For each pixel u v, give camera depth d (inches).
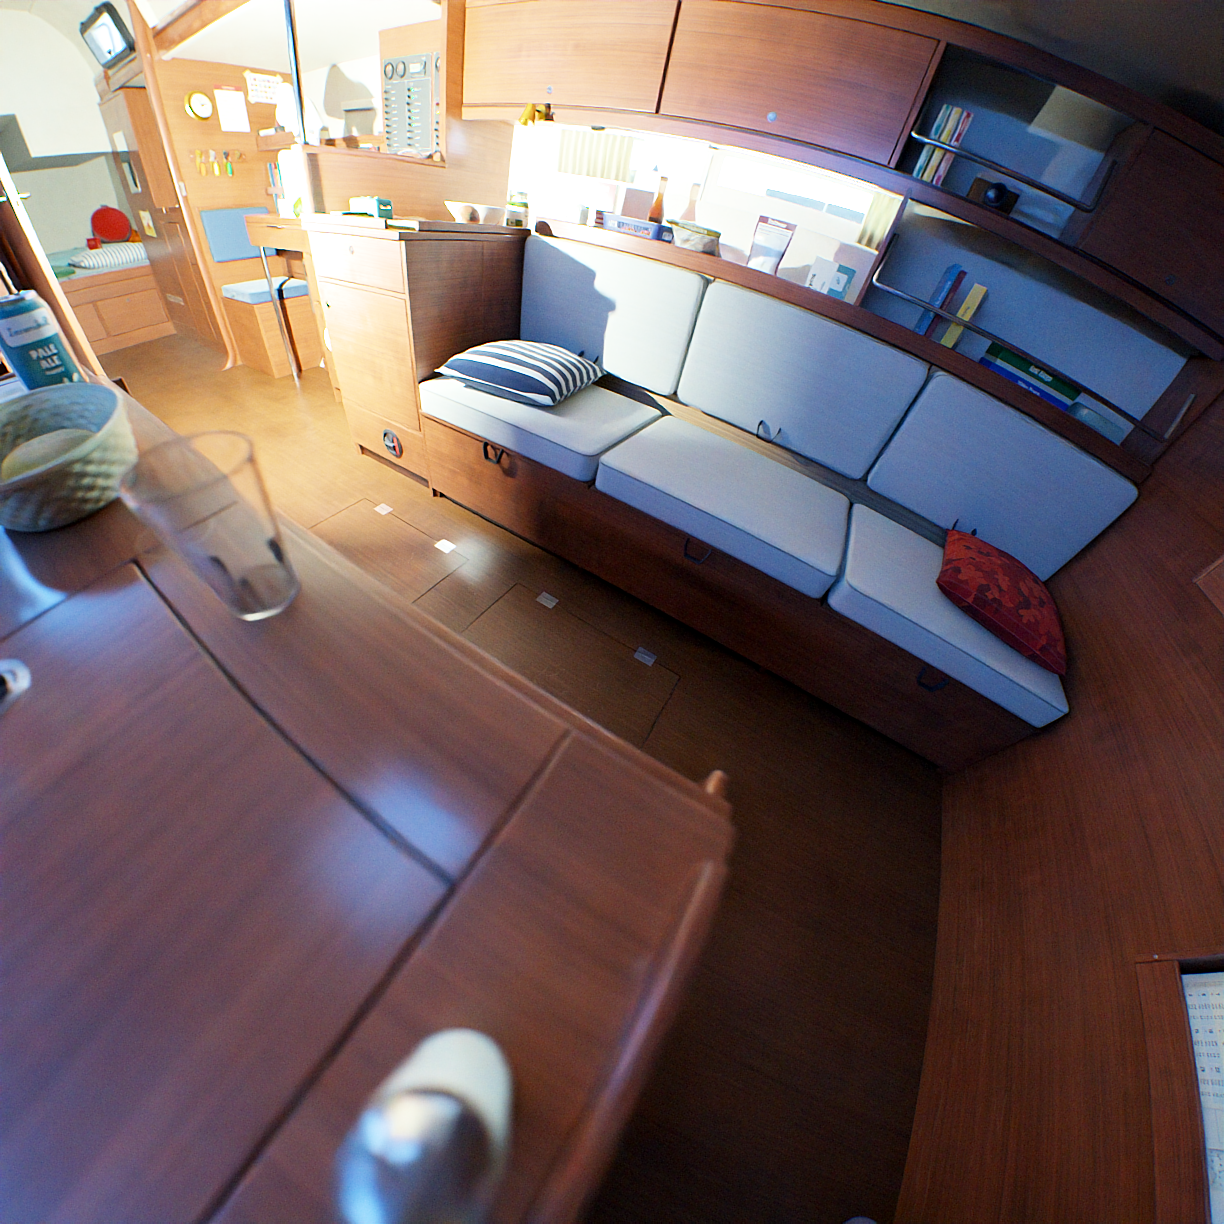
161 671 7.54
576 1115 4.63
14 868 4.35
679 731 40.64
